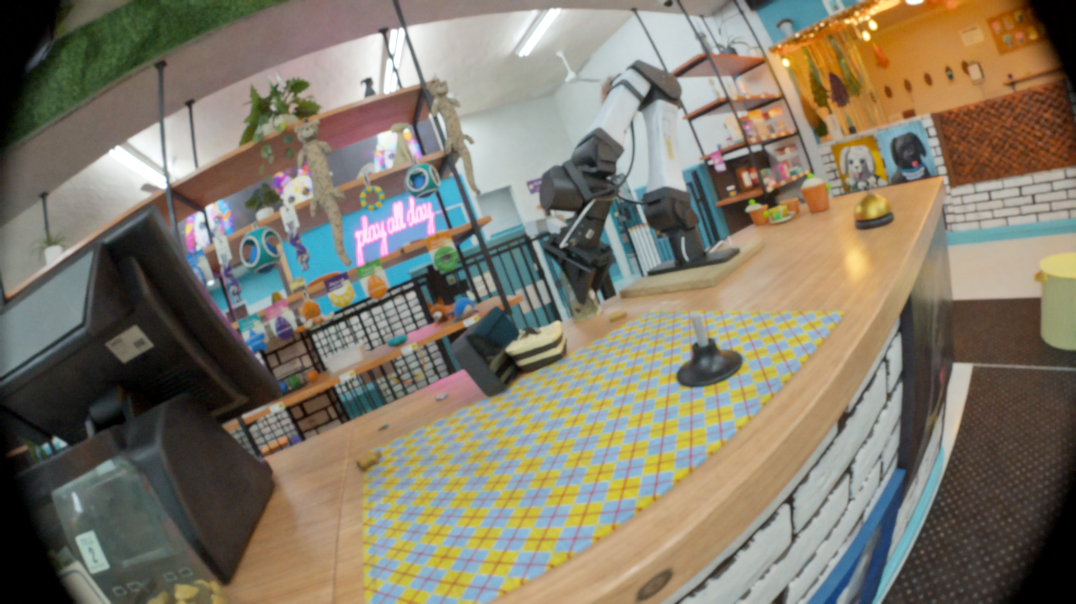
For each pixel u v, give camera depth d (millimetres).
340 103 3660
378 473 367
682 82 3988
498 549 206
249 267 1280
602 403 363
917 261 366
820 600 307
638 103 688
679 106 722
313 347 1931
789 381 260
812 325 318
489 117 5900
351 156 3978
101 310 156
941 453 680
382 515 279
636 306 678
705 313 489
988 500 484
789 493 271
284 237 1723
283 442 3201
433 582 186
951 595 366
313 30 1639
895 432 414
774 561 277
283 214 1385
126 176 2155
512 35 3777
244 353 333
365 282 1539
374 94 1675
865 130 2459
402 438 450
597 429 318
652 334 497
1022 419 570
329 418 1897
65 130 833
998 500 457
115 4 811
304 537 266
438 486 308
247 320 1311
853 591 356
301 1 1353
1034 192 1155
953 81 2538
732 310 464
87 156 1103
